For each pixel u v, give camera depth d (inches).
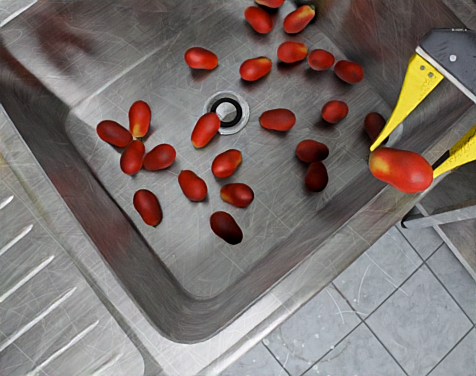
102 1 22.87
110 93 30.18
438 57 12.96
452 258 52.98
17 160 17.67
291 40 31.61
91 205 21.68
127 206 28.55
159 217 27.46
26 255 17.09
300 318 50.82
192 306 25.02
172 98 30.26
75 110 29.80
